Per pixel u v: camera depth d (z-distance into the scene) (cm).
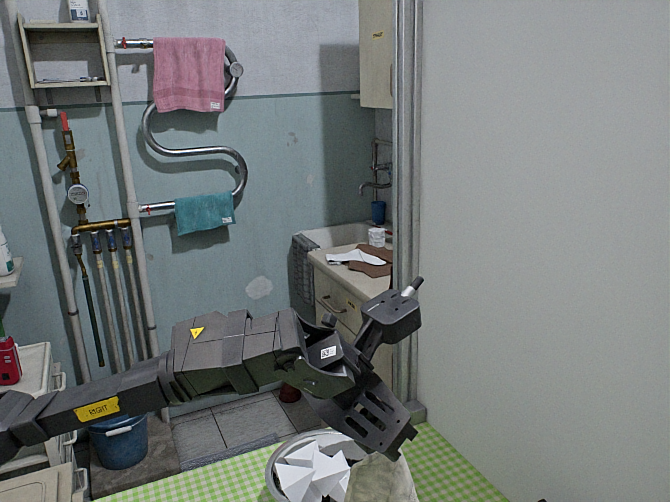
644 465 67.6
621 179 64.2
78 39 190.0
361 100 180.6
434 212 101.5
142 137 208.7
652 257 62.1
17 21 176.5
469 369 99.2
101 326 221.6
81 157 201.6
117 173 208.4
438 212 100.3
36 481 129.8
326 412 51.9
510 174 81.3
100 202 208.6
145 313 220.1
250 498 97.2
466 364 99.9
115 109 194.2
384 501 60.7
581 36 66.1
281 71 224.8
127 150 199.7
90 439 226.5
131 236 217.0
